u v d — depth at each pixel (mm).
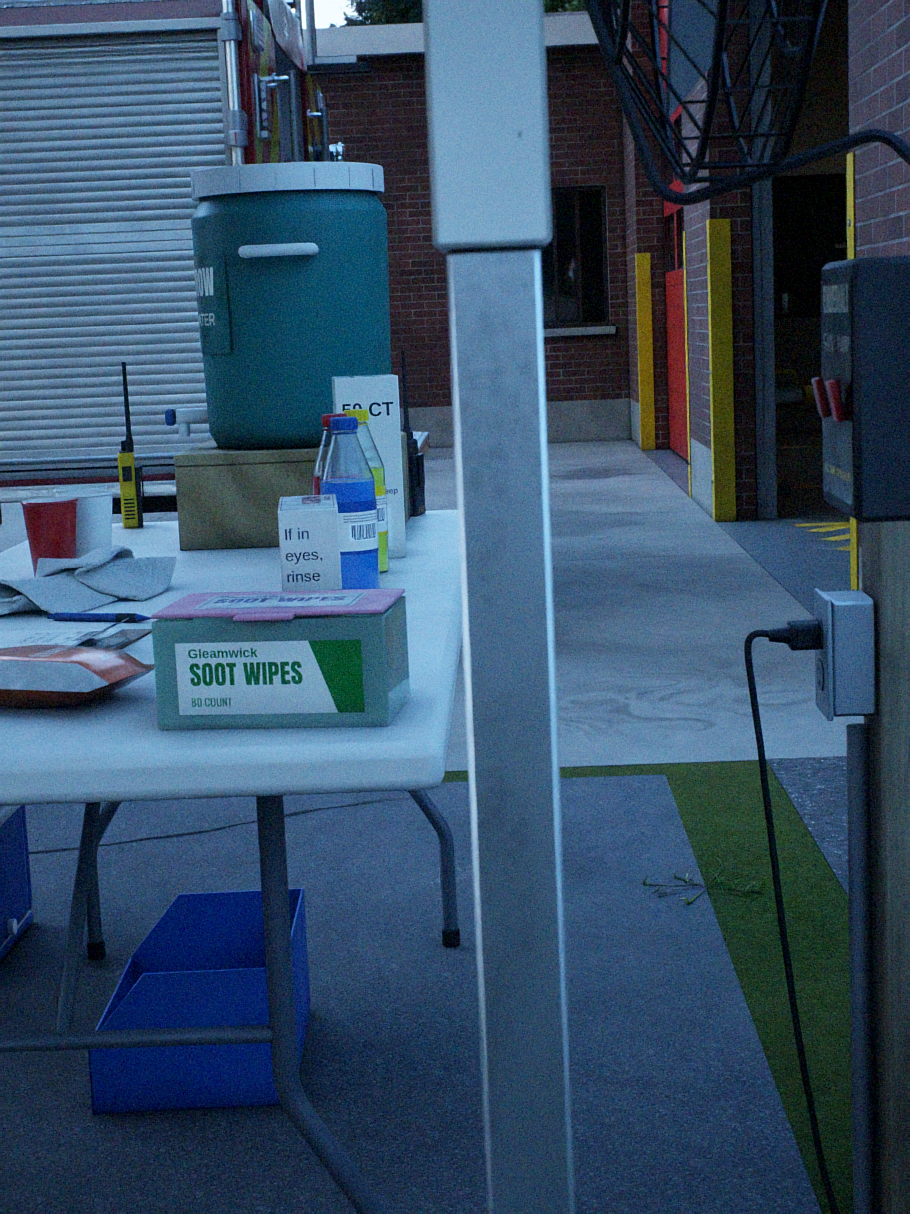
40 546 2556
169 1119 2553
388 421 2618
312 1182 2347
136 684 1785
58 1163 2435
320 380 2830
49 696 1657
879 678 1697
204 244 2852
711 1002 2892
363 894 3512
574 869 3610
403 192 15197
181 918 2909
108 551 2405
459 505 641
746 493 9308
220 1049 2568
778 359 15329
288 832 3964
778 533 8749
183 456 2824
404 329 15366
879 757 1712
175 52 6095
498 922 662
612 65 1073
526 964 665
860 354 1045
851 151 5415
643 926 3260
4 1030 2908
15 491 6252
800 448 13784
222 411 2884
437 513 3231
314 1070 2697
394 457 2626
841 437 1091
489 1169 678
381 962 3136
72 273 6190
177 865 3757
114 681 1674
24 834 3392
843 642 1699
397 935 3269
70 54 6105
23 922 3365
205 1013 2560
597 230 19714
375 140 15139
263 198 2790
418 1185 2326
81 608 2260
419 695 1673
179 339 6207
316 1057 2744
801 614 6431
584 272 19784
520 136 617
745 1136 2423
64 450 6261
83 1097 2640
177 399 6230
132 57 6100
